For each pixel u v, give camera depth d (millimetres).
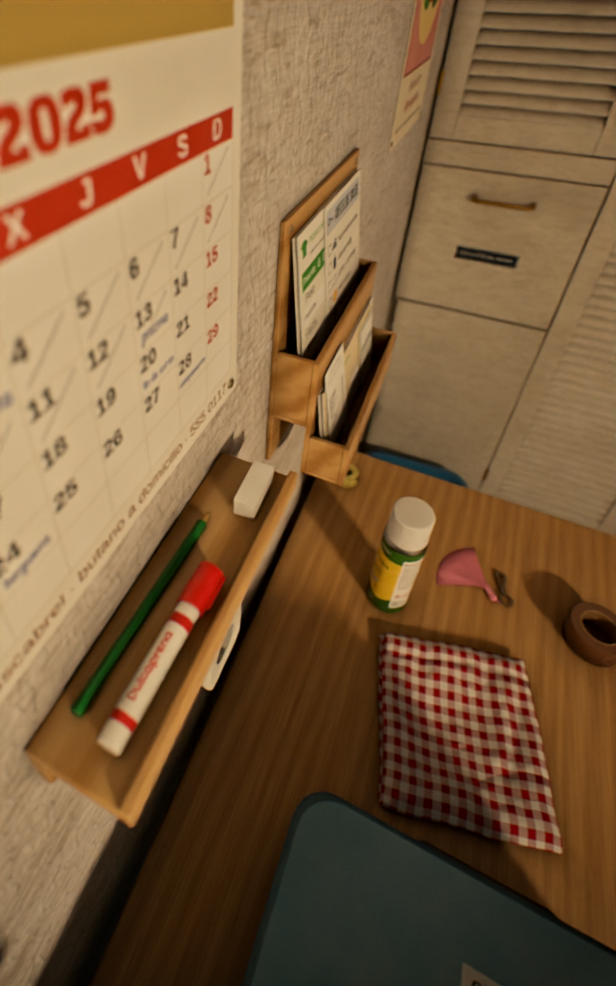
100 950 572
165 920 545
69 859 421
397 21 689
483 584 834
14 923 361
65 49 198
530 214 1281
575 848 591
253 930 540
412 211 1397
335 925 395
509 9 1094
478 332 1501
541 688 720
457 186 1317
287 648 760
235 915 548
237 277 415
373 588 793
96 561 327
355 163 657
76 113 212
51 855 387
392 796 612
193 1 265
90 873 476
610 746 667
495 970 378
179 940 534
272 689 718
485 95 1199
